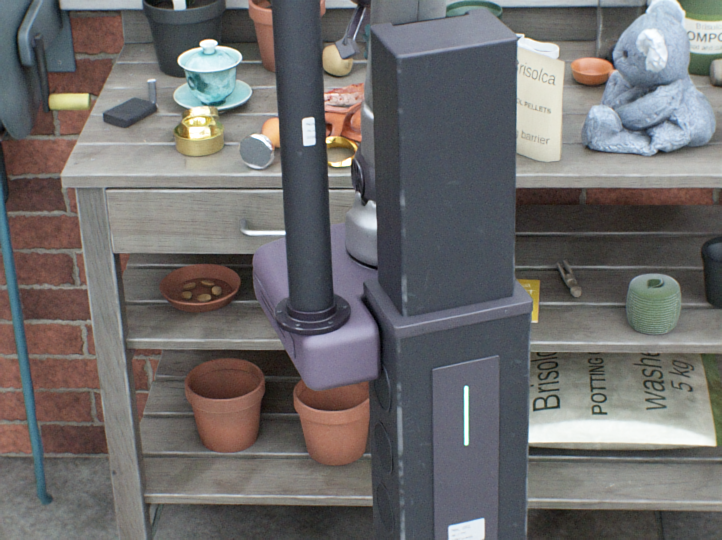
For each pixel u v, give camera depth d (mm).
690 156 2437
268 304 2127
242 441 2840
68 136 3000
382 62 1872
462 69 1849
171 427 2919
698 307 2657
